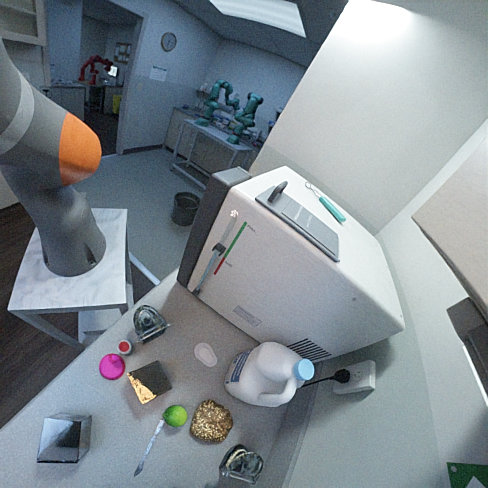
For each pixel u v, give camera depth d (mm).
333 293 319
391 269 496
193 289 541
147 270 1461
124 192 1920
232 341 533
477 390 111
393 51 325
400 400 208
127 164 2307
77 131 216
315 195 523
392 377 260
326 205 481
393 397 225
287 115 645
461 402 120
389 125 481
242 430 350
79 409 228
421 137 437
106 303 437
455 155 386
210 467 256
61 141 187
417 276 371
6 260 796
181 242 1848
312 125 625
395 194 598
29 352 615
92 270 472
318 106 571
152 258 1564
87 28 2011
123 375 332
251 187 339
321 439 272
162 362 401
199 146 2787
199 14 1305
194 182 2741
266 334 493
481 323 59
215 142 2632
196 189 2630
